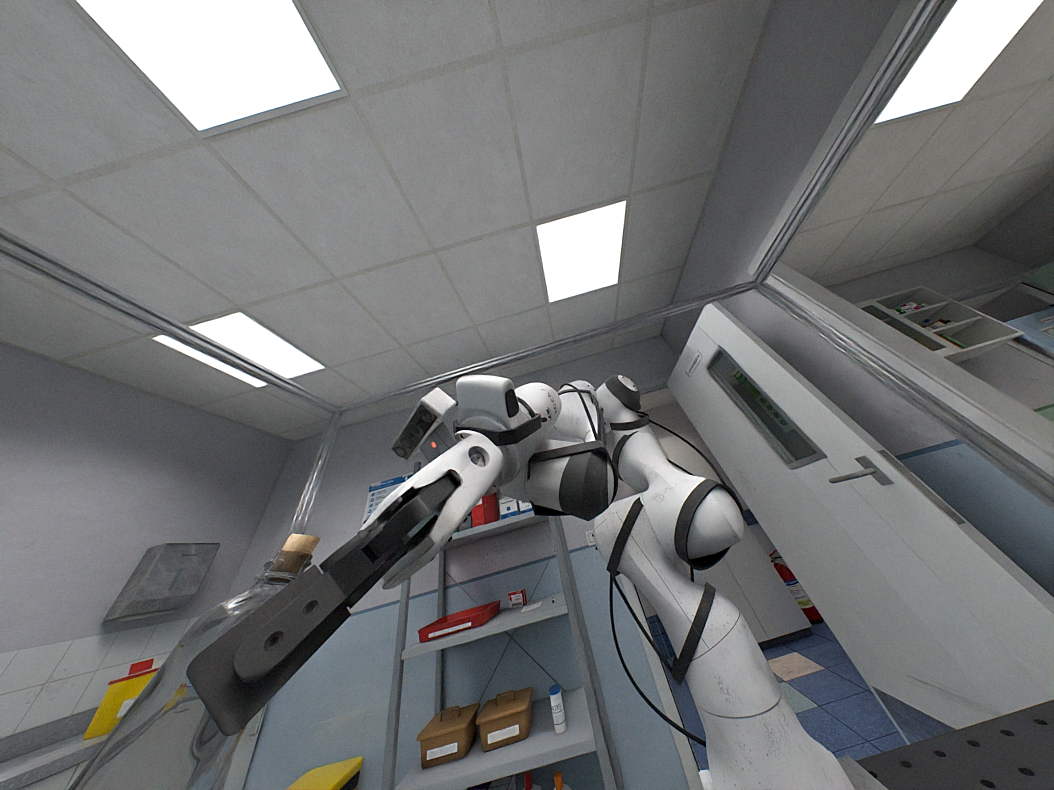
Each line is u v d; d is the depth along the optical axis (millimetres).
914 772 311
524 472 324
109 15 662
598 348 2417
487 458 210
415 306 1597
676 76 1034
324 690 1355
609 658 1257
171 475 1626
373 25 778
